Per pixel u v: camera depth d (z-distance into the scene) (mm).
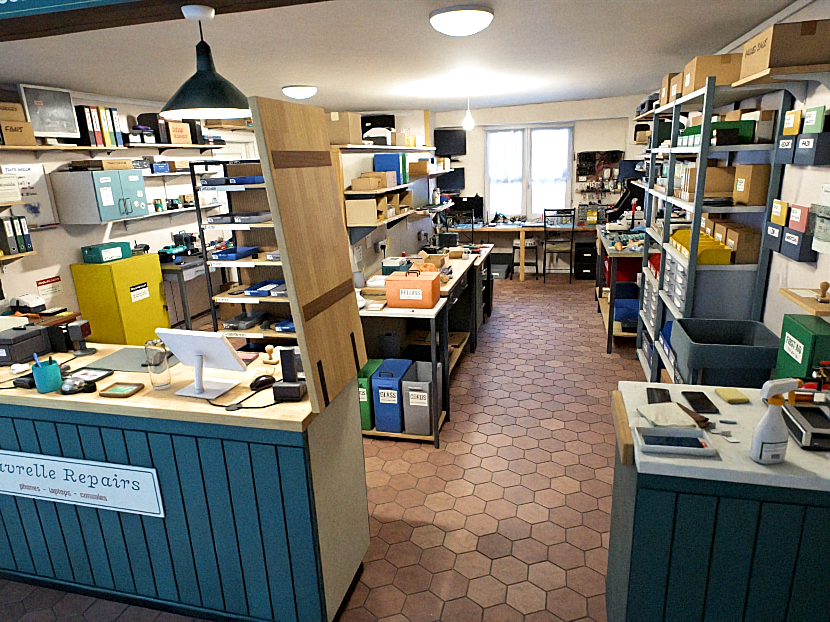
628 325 4764
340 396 1991
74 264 4376
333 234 1890
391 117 7000
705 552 1460
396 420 3339
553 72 4459
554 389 4064
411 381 3472
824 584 1402
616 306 5357
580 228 7156
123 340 4462
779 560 1414
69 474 2014
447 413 3618
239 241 3669
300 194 1674
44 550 2189
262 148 1505
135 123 5036
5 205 3630
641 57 3906
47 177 4190
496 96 6102
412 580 2280
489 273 5808
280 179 1562
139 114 5080
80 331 2307
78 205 4211
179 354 1942
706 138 2637
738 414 1660
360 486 2232
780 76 2140
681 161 4730
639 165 6276
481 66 4012
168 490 1922
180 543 1982
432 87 5094
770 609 1458
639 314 4468
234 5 1641
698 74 2928
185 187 5736
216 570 1974
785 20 2649
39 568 2230
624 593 1619
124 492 1968
